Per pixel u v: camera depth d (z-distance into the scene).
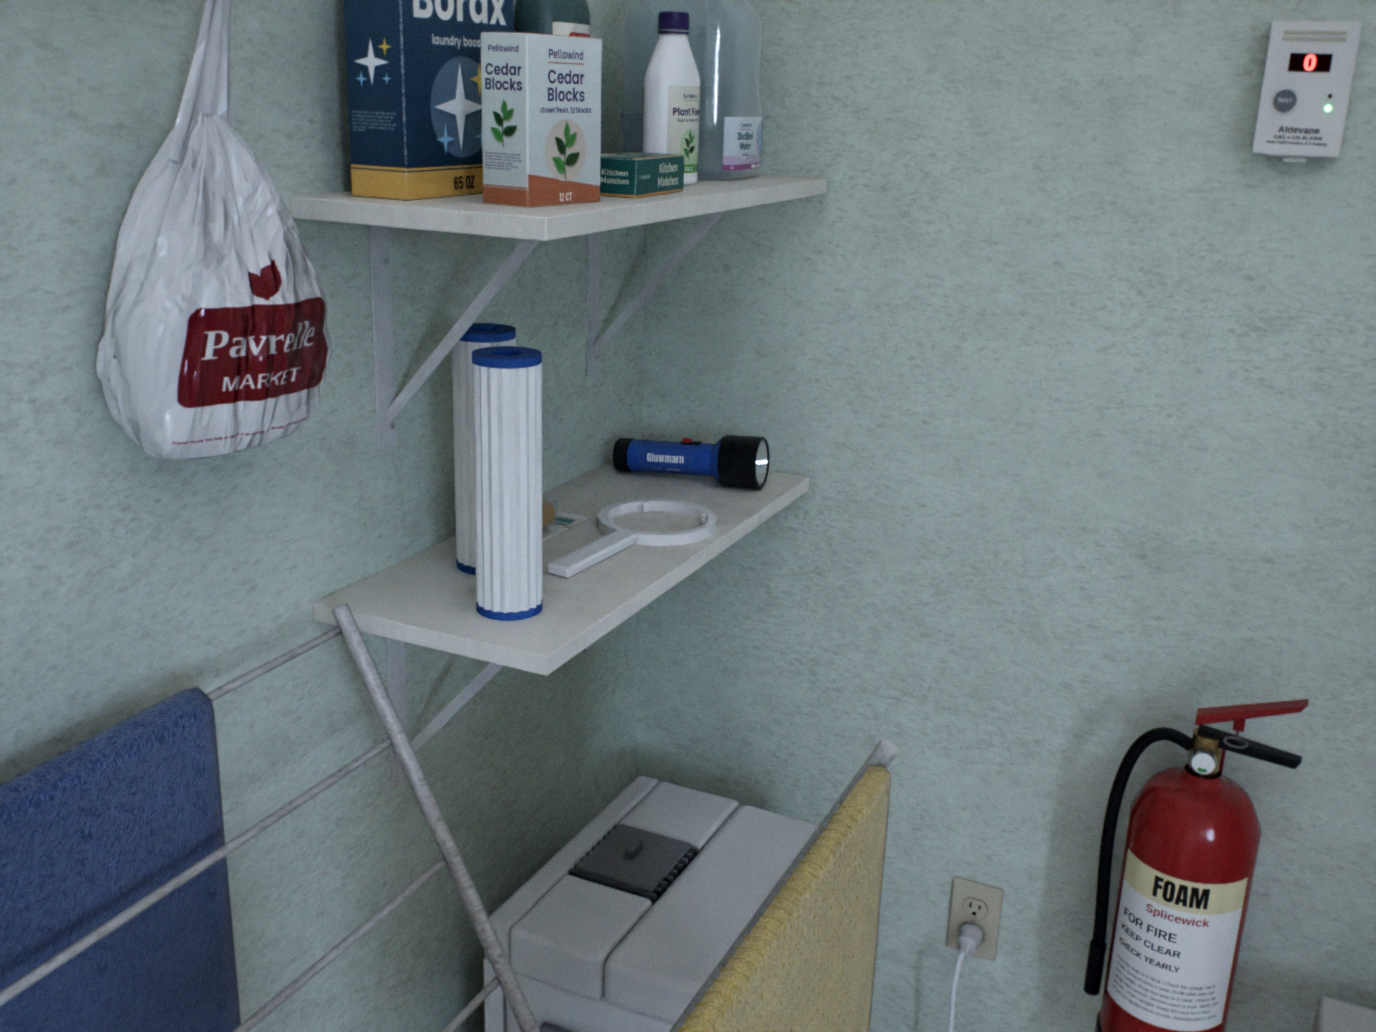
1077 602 1.670
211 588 1.156
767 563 1.841
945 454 1.692
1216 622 1.604
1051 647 1.700
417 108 1.151
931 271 1.638
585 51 1.155
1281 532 1.545
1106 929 1.653
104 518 1.039
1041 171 1.553
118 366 0.978
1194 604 1.609
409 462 1.387
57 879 0.951
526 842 1.751
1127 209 1.524
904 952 1.913
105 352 0.983
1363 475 1.493
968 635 1.743
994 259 1.602
